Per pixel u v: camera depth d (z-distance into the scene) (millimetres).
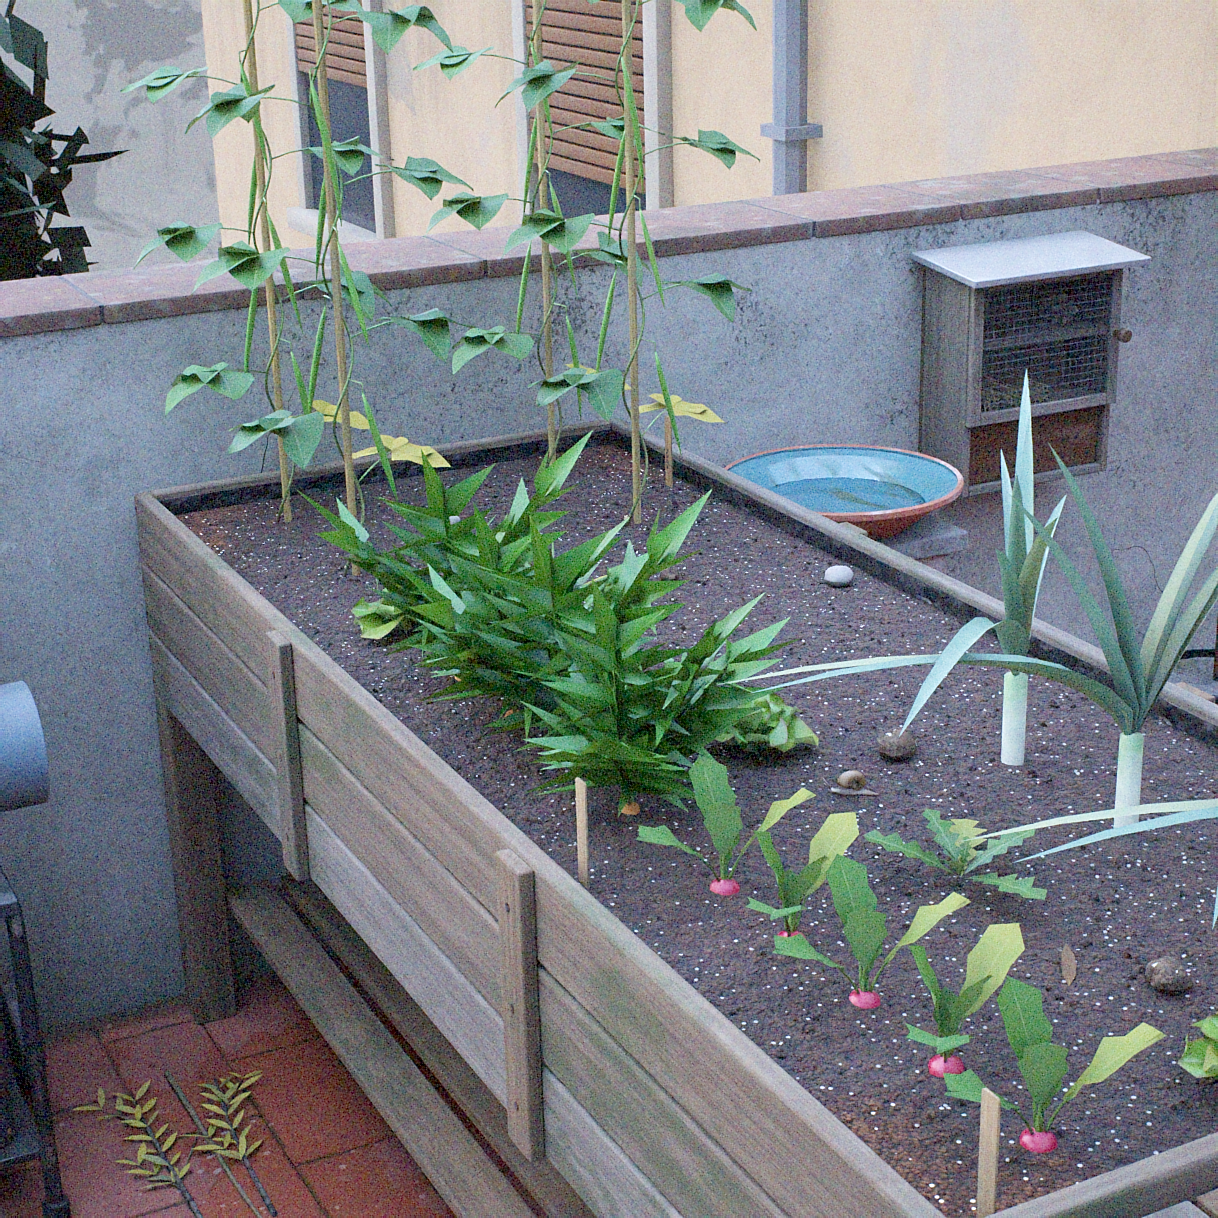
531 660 2067
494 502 2957
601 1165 1820
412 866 2131
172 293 2922
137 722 3064
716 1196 1622
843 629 2455
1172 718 2170
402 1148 2839
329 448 3078
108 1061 3058
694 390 3333
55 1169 2678
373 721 2161
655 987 1655
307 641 2365
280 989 3237
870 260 3414
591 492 2994
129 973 3176
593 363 3237
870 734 2171
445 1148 2508
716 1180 1617
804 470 3353
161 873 3151
